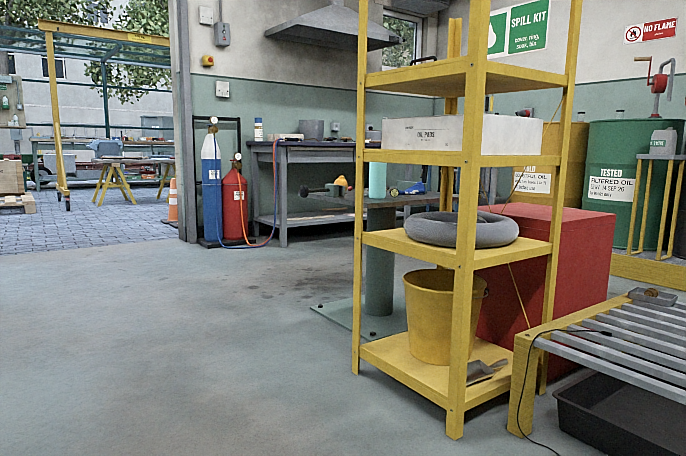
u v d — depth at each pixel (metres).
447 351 1.527
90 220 4.923
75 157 10.920
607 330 1.372
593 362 1.150
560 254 1.570
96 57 8.195
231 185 3.760
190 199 3.780
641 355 1.221
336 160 3.944
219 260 3.305
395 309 2.328
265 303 2.422
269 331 2.059
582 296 1.706
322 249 3.707
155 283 2.739
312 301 2.465
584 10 3.897
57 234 4.148
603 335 1.314
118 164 6.021
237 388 1.574
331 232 4.443
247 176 4.135
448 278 1.731
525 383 1.296
